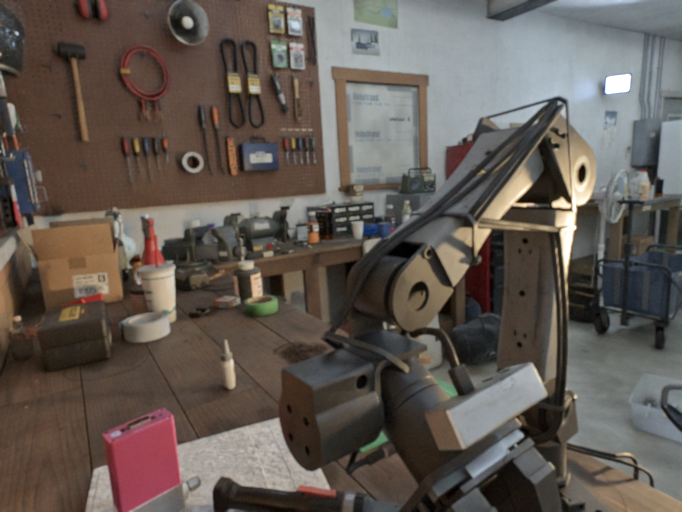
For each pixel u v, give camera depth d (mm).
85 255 1470
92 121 2346
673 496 1798
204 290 1597
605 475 564
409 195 3193
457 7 3631
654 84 5471
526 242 495
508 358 517
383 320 355
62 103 2269
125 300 1544
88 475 621
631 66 5144
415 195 3139
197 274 1640
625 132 5271
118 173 2440
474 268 3660
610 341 3309
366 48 3215
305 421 315
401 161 3540
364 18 3175
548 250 471
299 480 575
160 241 2624
